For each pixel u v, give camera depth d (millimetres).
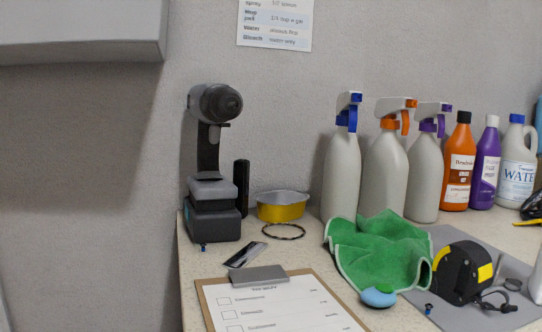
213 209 525
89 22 332
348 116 589
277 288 398
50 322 636
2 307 580
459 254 358
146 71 593
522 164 750
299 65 670
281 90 671
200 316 337
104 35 341
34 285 611
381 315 353
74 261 627
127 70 583
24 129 548
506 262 472
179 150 643
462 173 722
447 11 737
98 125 589
